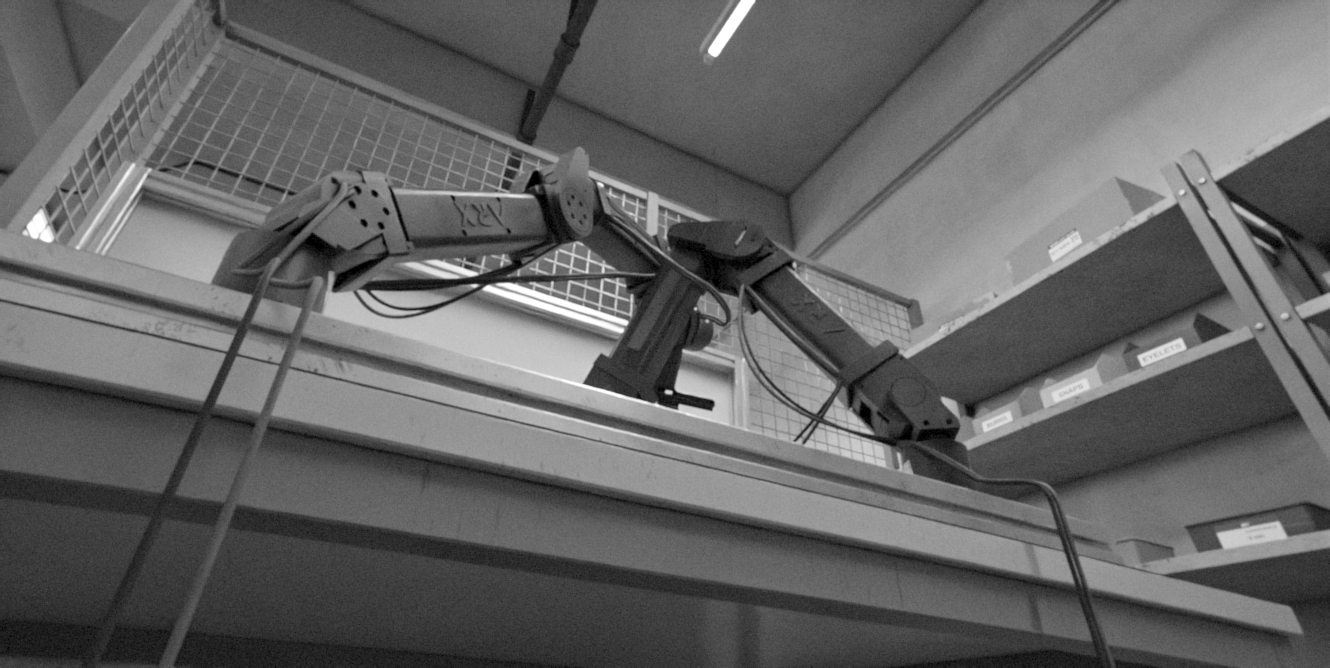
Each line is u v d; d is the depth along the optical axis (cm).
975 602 47.3
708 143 364.9
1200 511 168.1
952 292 261.0
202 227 125.0
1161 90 207.9
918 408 61.2
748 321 399.9
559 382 39.5
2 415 26.2
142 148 145.9
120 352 28.2
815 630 74.1
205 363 29.6
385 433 32.0
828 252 344.7
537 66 326.8
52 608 76.6
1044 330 194.5
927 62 314.7
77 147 119.1
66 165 117.4
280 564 54.8
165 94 154.5
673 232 79.0
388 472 32.1
